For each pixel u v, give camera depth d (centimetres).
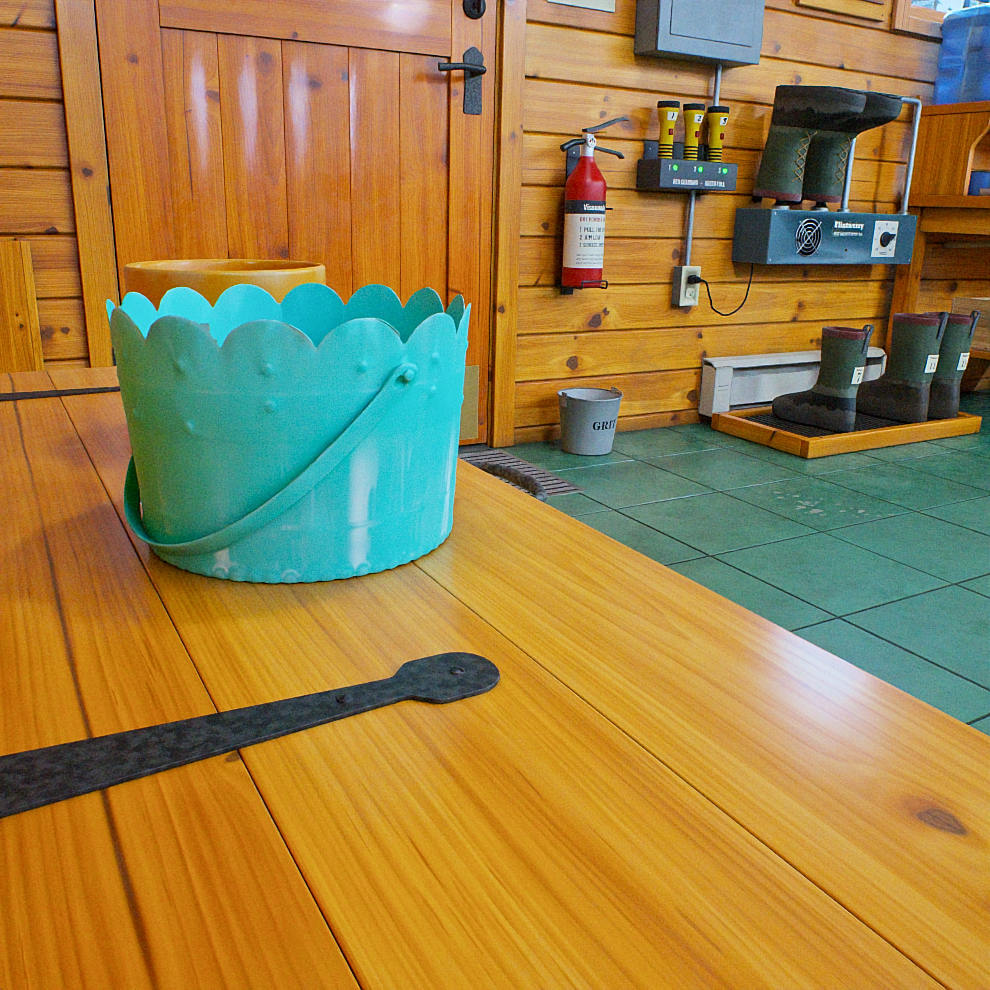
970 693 127.2
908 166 288.5
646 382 273.8
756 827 26.9
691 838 26.4
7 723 31.1
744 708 33.4
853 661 135.8
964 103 280.0
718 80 253.0
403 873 24.7
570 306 252.8
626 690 34.5
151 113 187.9
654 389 276.1
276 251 209.6
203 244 201.2
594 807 27.6
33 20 173.1
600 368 263.8
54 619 38.9
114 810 26.8
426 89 216.4
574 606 41.7
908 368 273.4
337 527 42.7
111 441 67.8
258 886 24.0
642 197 254.8
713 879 24.7
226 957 21.7
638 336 267.5
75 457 63.4
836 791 28.7
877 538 188.5
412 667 35.4
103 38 179.7
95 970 21.1
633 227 256.0
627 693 34.3
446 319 42.8
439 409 44.5
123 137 186.5
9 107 175.1
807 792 28.6
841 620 149.6
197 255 201.2
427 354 42.4
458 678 34.6
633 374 270.8
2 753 29.4
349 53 205.3
